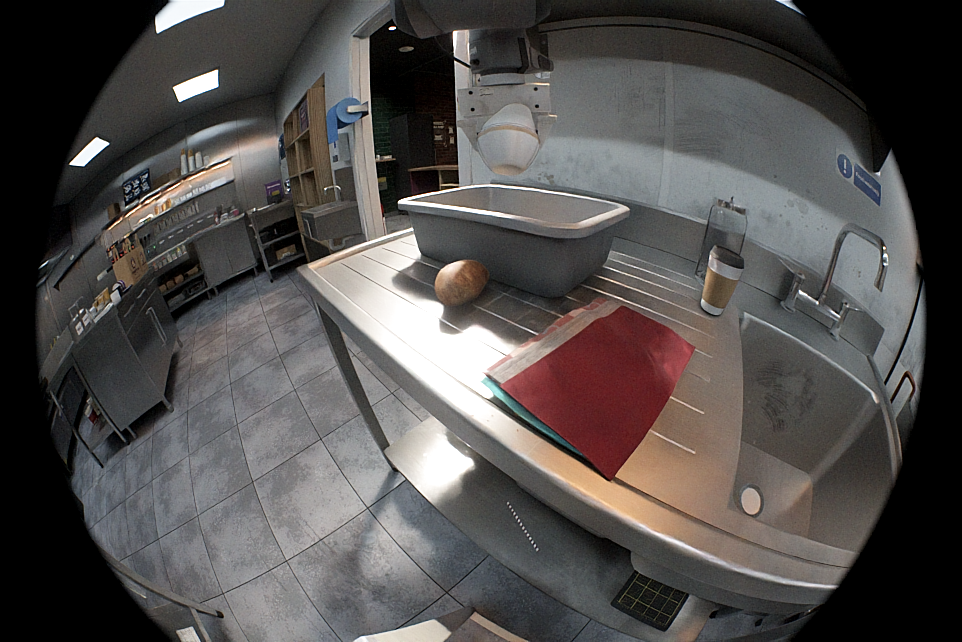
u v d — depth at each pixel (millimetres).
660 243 610
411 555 733
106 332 520
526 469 192
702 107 370
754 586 57
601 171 650
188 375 1398
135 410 751
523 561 584
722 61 250
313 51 1297
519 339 330
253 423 1156
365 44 1052
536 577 537
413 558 724
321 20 1038
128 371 708
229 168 2492
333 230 1628
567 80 560
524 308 387
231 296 2574
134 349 757
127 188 1013
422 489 792
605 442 187
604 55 449
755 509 281
